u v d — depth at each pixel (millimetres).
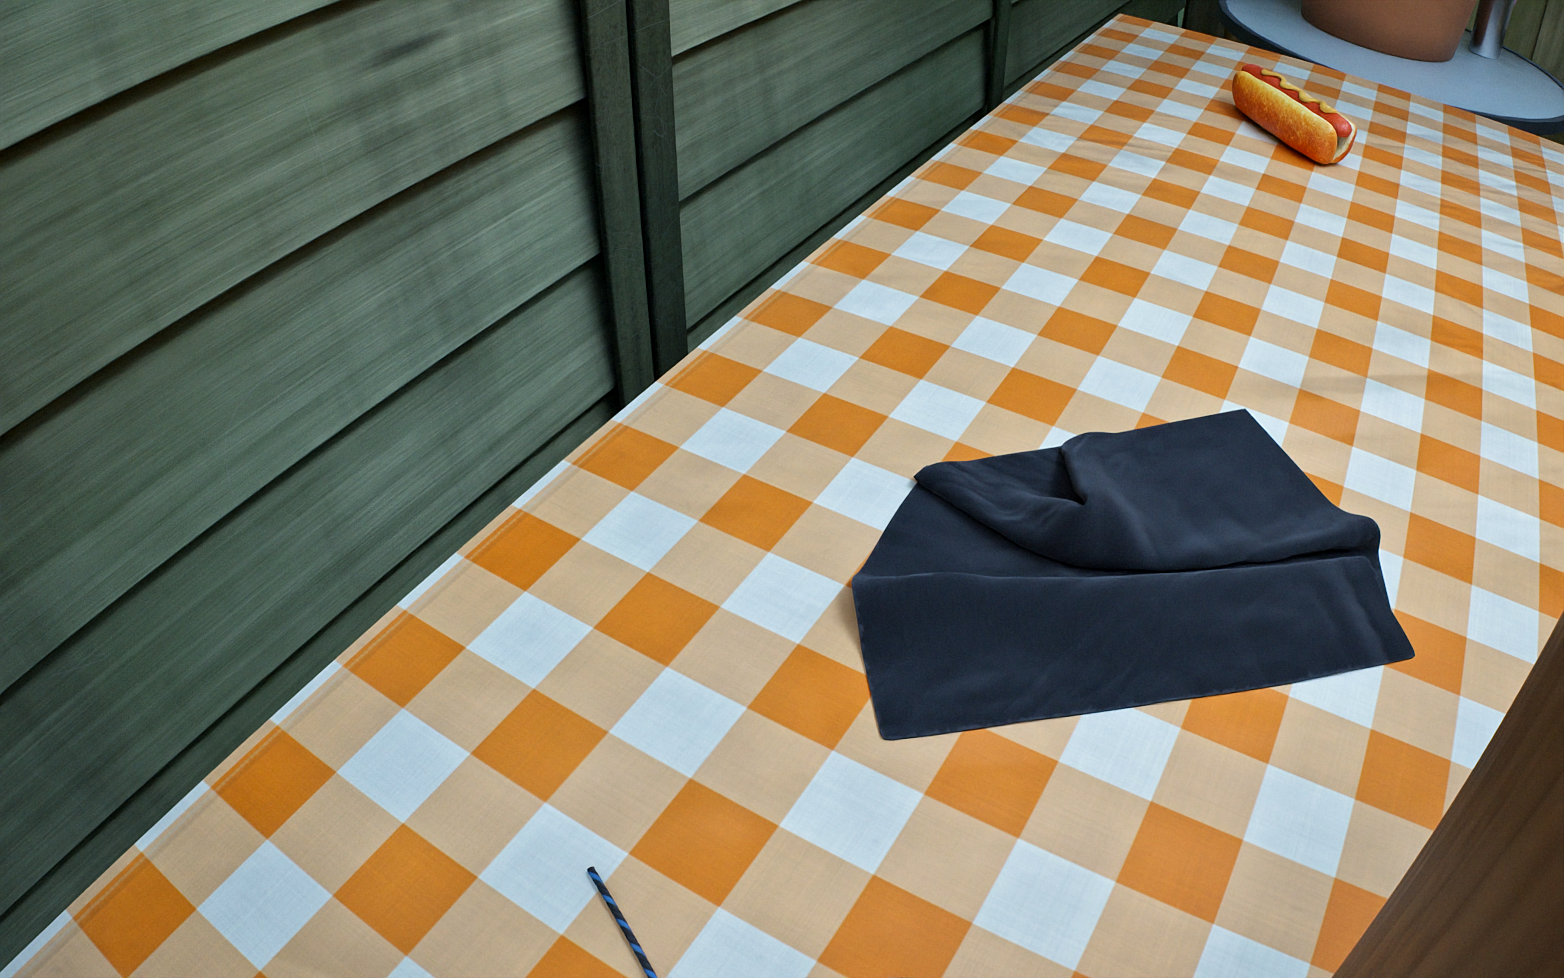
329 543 620
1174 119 922
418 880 359
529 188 672
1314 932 338
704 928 349
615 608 465
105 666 498
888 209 759
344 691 425
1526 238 777
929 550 490
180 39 414
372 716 416
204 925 336
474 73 587
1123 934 344
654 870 367
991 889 361
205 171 459
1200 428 563
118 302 437
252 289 517
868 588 455
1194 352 623
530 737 411
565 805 387
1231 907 349
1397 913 107
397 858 366
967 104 1246
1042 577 462
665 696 428
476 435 709
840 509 515
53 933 325
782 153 940
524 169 664
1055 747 408
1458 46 1449
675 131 781
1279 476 532
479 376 697
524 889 359
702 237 871
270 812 377
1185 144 876
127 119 414
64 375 422
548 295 734
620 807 387
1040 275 689
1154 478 530
